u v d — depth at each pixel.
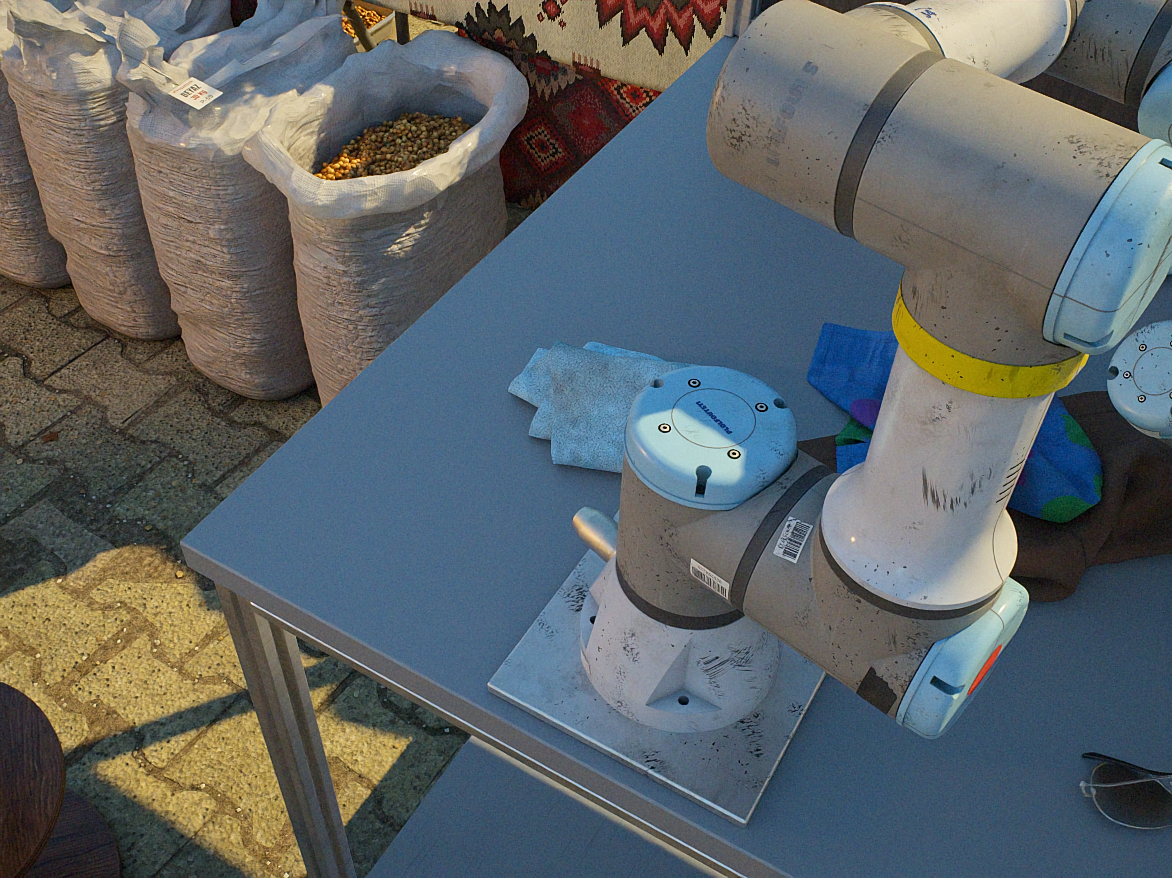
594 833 1.413
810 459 0.626
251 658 0.931
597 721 0.729
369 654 0.779
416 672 0.761
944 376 0.451
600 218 1.104
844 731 0.739
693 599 0.660
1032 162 0.397
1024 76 0.577
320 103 1.856
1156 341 0.651
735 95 0.451
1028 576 0.801
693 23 1.737
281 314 2.078
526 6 1.872
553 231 1.088
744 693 0.714
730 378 0.643
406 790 1.695
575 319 1.004
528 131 2.066
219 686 1.803
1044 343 0.428
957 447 0.477
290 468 0.878
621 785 0.711
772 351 0.983
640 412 0.623
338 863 1.212
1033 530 0.833
